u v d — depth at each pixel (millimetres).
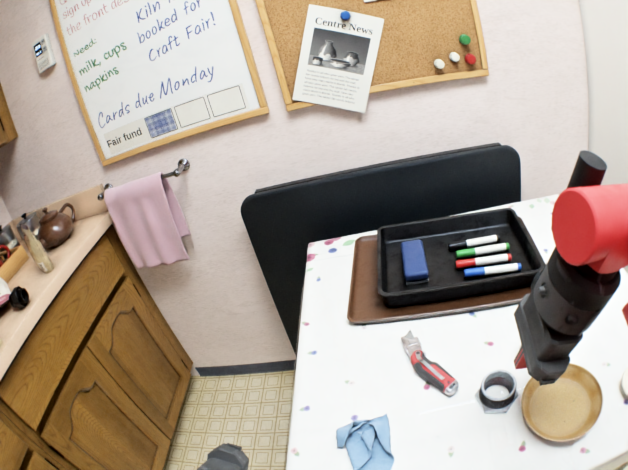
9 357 648
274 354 1568
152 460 1111
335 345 709
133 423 1086
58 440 730
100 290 1108
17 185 1204
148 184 1089
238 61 957
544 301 330
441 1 832
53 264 965
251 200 1108
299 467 501
